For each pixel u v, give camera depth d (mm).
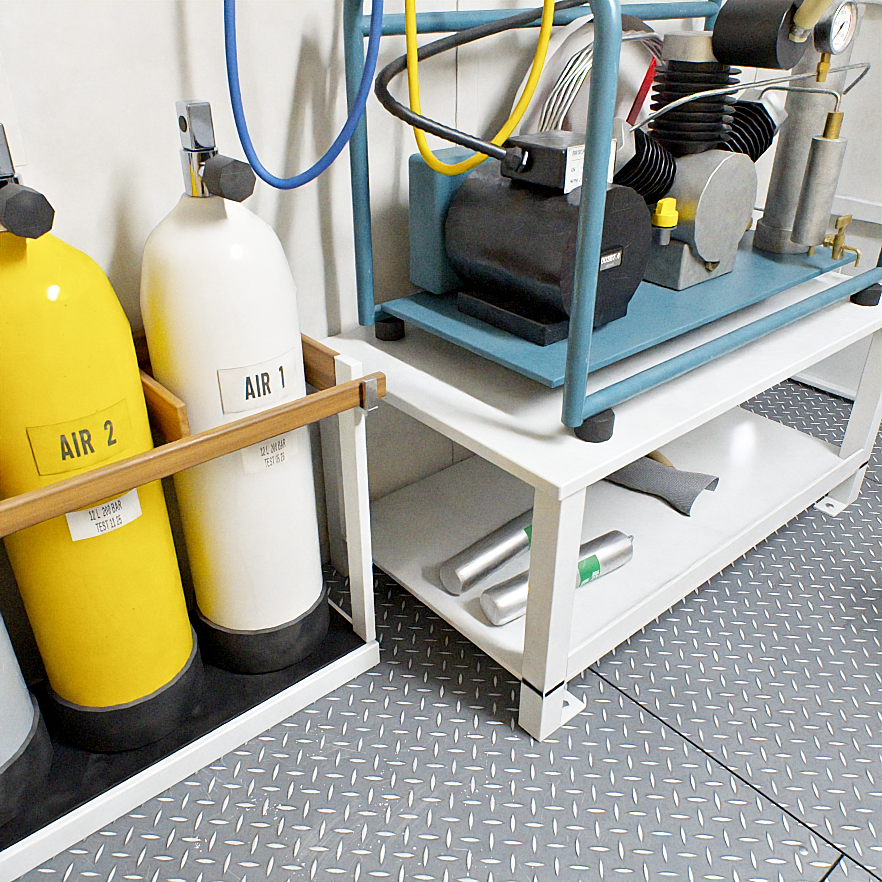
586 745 1056
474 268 1052
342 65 1048
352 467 1012
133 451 845
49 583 861
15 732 893
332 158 918
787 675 1161
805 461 1488
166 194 964
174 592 964
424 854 926
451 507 1360
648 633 1233
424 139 973
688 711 1104
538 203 961
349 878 902
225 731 1025
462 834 947
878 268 1298
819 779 1012
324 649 1140
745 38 1013
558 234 930
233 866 913
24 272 733
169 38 900
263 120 1007
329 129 1071
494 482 1426
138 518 874
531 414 983
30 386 748
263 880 899
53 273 744
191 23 909
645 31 1263
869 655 1195
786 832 950
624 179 1063
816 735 1070
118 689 944
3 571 1012
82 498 762
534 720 1049
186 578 1201
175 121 939
